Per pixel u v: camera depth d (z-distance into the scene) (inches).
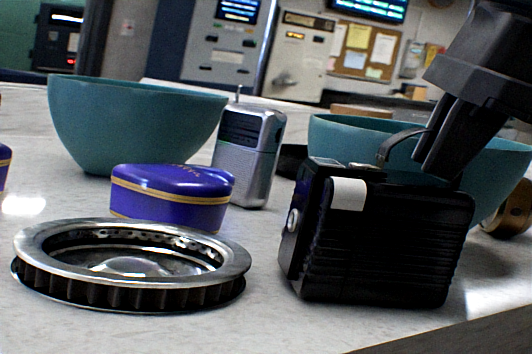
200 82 146.03
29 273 13.86
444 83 15.29
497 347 16.57
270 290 15.67
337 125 19.82
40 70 226.72
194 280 13.50
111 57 150.71
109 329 12.20
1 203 20.39
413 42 203.82
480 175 19.00
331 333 13.46
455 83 14.56
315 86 169.69
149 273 15.13
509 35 13.66
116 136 24.78
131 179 19.77
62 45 228.23
